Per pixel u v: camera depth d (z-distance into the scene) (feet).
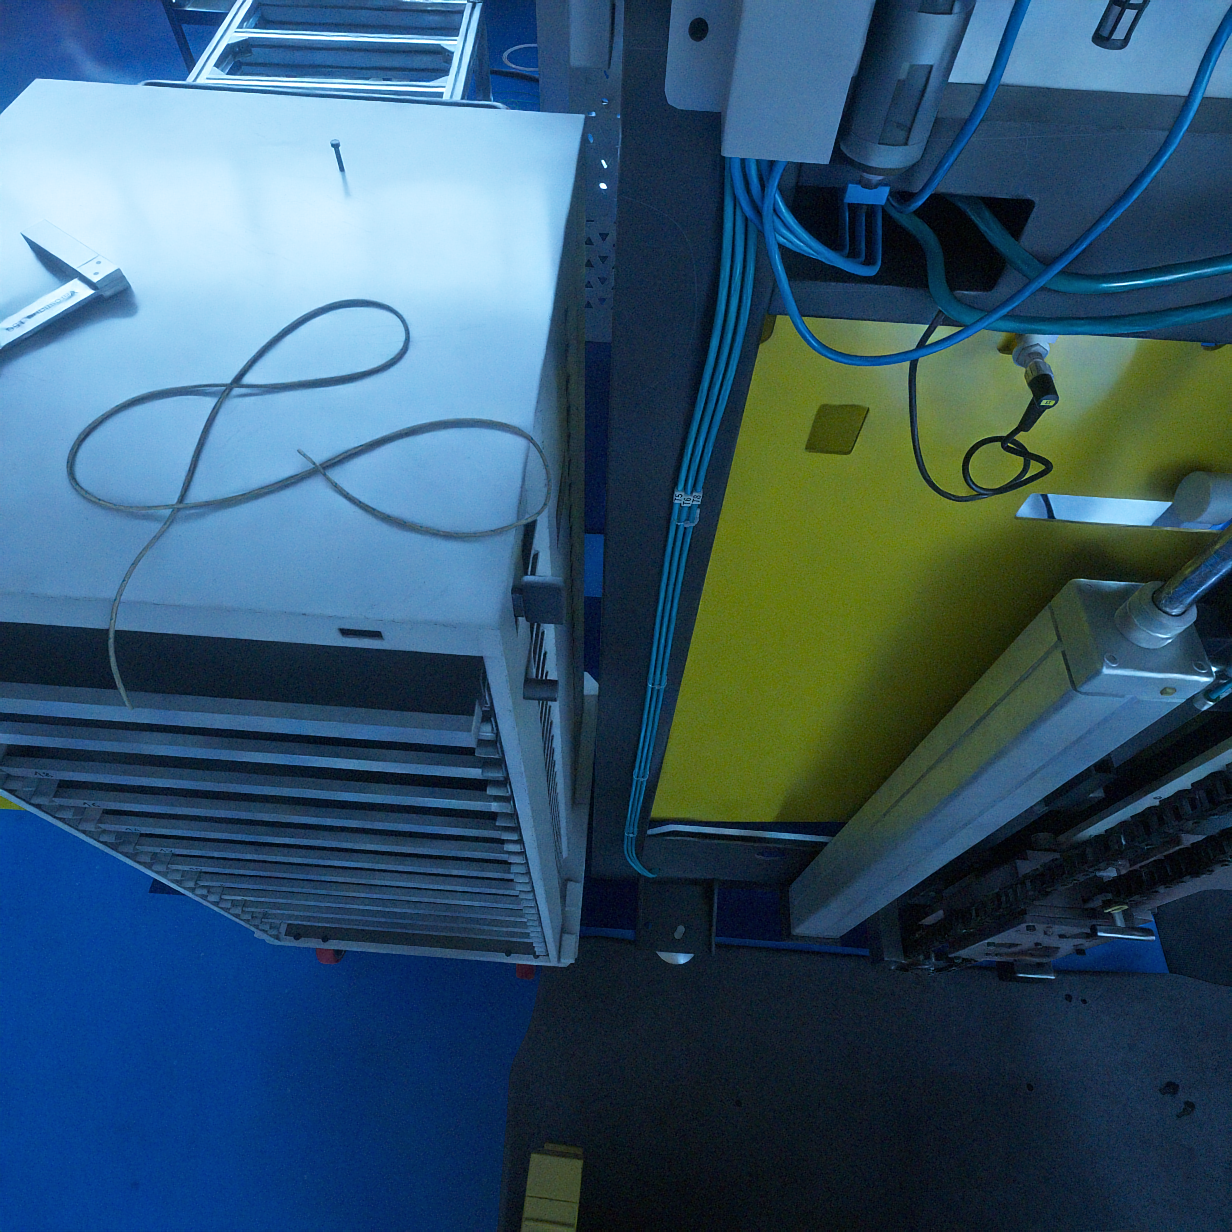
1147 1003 5.418
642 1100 5.041
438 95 6.522
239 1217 4.672
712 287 1.588
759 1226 4.710
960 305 1.504
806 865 4.991
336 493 1.632
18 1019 5.204
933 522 2.364
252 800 2.825
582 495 3.901
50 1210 4.668
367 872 3.490
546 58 6.718
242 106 2.485
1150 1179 4.893
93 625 1.564
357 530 1.581
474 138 2.420
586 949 5.516
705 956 5.521
